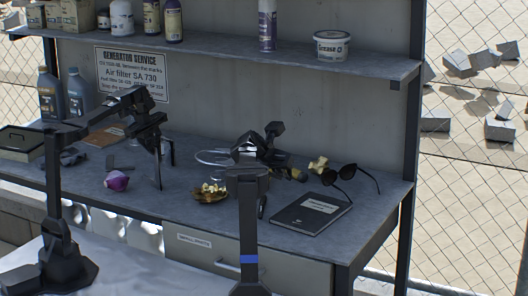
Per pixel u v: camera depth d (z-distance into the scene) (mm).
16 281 1901
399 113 2278
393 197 2201
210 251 2077
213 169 2427
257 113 2548
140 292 1953
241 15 2436
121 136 2700
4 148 2519
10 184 3660
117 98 2074
